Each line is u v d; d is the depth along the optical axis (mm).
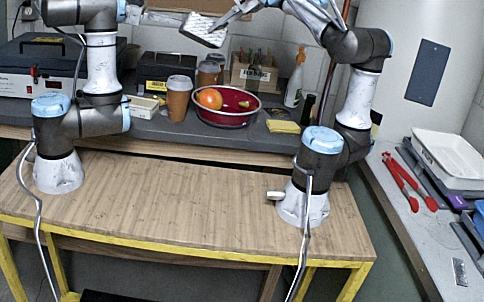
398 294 692
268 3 757
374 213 867
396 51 1028
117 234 702
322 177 748
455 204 719
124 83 1237
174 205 799
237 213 807
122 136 978
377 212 852
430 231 685
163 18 934
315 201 774
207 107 1062
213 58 1223
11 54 966
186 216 773
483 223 613
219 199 842
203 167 948
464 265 598
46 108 676
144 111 1014
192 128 1016
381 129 1141
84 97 750
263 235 755
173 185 862
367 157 932
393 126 1112
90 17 679
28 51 1003
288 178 960
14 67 970
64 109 703
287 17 1410
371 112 1149
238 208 823
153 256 1272
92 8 669
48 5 620
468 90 1025
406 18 973
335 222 823
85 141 1021
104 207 753
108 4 683
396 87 1064
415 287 636
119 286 1478
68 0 640
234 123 1023
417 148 908
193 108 1132
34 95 1014
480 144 1185
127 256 1257
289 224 798
